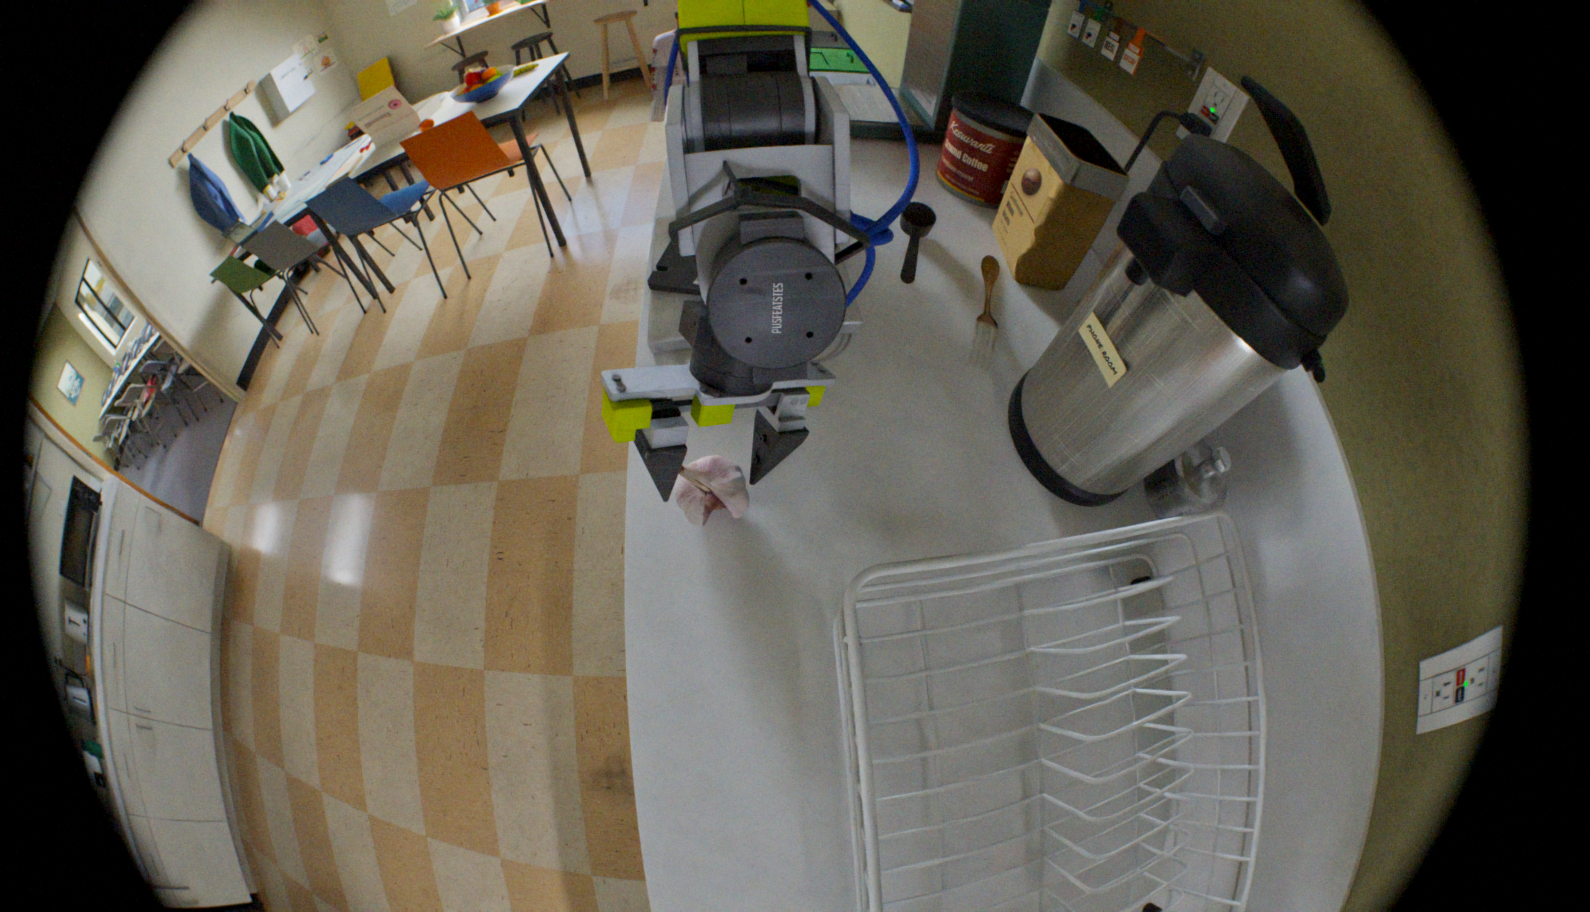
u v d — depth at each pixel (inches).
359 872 29.02
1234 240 5.27
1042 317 18.30
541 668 44.69
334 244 53.50
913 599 12.67
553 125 95.28
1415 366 3.71
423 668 43.47
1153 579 12.61
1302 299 4.56
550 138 91.51
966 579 13.79
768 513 14.65
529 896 32.99
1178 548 13.99
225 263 38.48
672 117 6.27
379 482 53.21
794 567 13.98
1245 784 9.52
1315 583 8.64
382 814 34.34
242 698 36.02
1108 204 13.82
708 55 6.64
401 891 29.51
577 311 64.59
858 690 8.10
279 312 71.38
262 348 66.87
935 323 17.86
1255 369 6.58
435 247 74.68
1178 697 11.67
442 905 30.04
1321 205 3.86
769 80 6.72
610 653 45.76
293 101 45.69
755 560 14.06
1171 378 8.52
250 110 33.07
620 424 9.83
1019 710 12.06
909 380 16.69
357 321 67.36
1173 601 13.16
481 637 45.64
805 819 10.94
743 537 14.34
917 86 23.27
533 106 104.36
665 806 11.03
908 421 16.00
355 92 72.52
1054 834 9.08
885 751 11.76
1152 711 11.60
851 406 16.21
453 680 43.28
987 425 15.99
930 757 11.63
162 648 21.61
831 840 10.65
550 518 51.67
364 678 41.90
